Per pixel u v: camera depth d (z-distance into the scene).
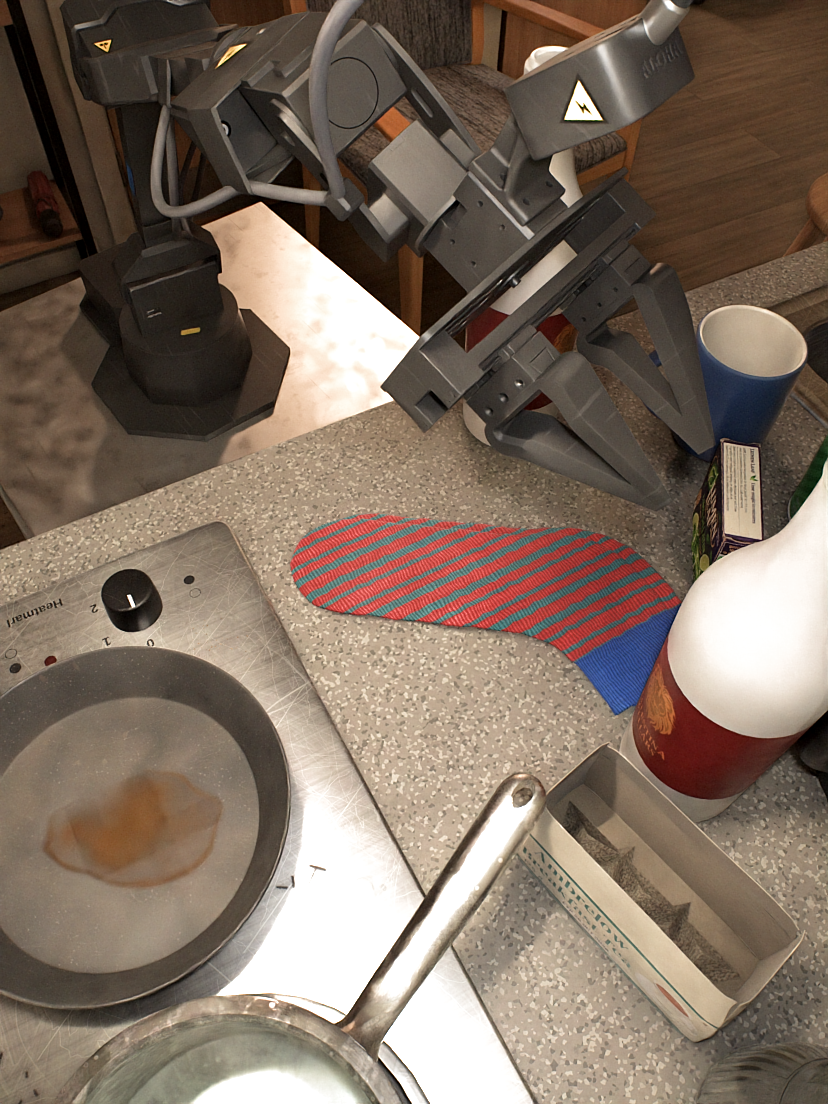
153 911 0.459
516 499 0.650
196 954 0.430
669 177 2.534
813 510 0.323
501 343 0.321
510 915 0.479
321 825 0.501
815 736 0.436
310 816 0.504
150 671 0.525
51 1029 0.436
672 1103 0.426
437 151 0.342
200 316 0.898
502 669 0.568
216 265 0.869
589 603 0.592
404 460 0.671
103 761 0.508
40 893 0.463
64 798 0.494
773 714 0.376
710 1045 0.441
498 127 1.847
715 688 0.384
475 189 0.321
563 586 0.599
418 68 0.339
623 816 0.507
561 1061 0.437
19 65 1.794
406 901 0.477
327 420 0.927
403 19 1.931
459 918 0.396
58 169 1.999
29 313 1.025
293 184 2.389
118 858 0.475
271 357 0.970
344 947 0.463
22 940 0.449
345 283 1.061
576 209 0.334
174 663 0.521
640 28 0.255
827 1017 0.448
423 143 0.341
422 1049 0.434
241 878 0.470
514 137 0.310
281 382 0.958
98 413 0.930
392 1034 0.438
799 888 0.488
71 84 1.900
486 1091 0.424
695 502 0.641
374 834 0.498
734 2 3.277
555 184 0.327
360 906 0.475
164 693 0.530
